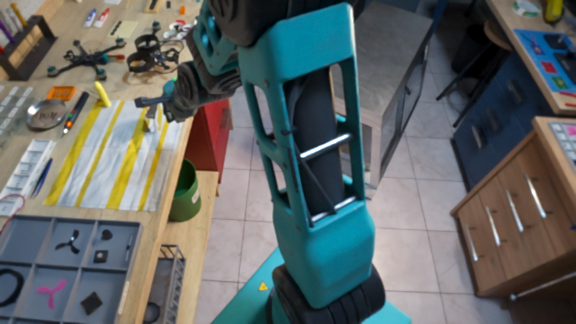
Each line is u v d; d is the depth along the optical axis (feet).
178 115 2.055
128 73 3.307
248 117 6.761
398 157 6.236
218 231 5.322
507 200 4.156
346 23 0.762
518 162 3.996
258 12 0.649
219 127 5.083
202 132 4.445
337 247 1.044
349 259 1.097
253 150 6.276
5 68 3.090
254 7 0.639
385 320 1.887
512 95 4.657
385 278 4.925
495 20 5.092
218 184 5.668
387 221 5.469
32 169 2.610
